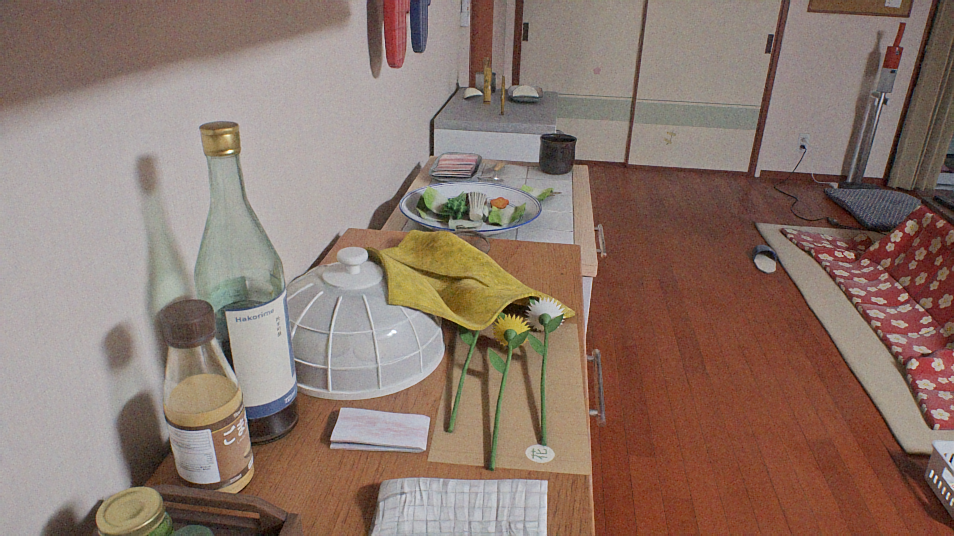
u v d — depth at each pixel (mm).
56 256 469
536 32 4186
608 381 2191
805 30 3924
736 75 4098
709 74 4118
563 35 4171
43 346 463
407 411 666
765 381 2206
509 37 4177
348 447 611
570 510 550
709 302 2714
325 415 657
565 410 672
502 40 4066
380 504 535
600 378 906
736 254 3168
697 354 2352
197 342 494
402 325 691
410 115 1618
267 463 592
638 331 2490
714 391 2150
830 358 2343
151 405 605
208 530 428
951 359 2259
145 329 587
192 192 649
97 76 497
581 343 791
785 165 4282
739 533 1610
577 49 4196
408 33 1526
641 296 2749
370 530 525
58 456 485
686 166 4384
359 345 669
